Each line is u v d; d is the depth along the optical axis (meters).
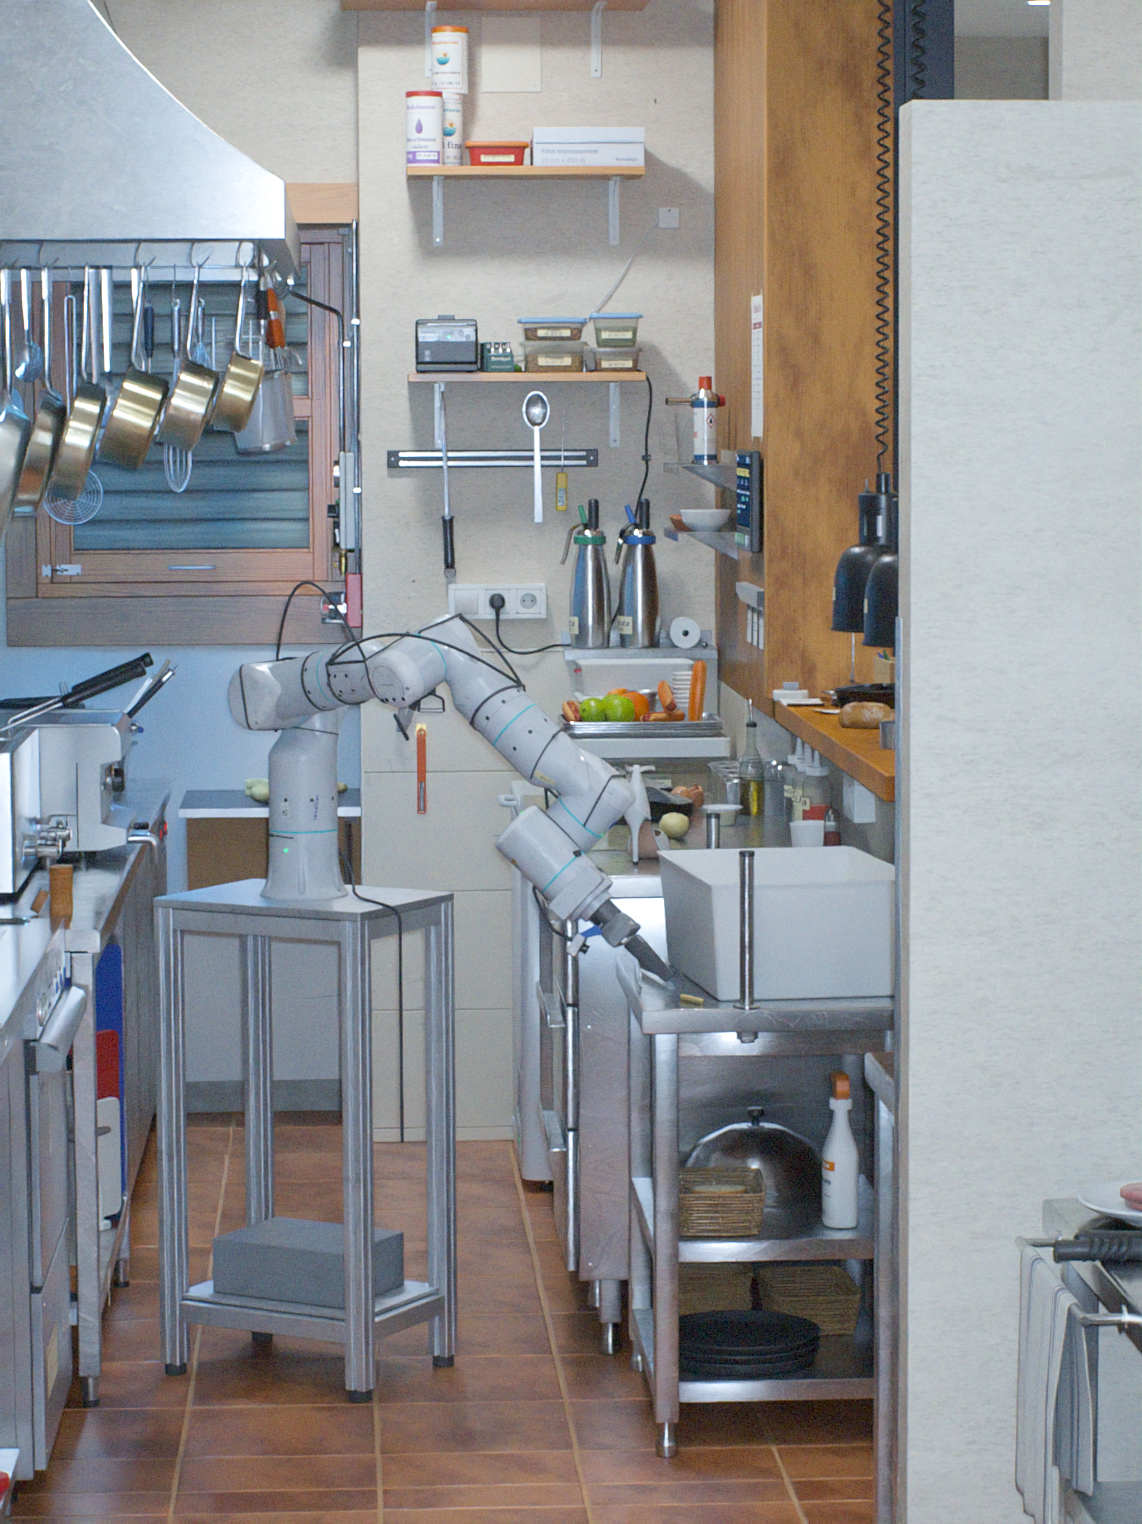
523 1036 8.613
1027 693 4.502
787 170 7.864
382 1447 6.533
